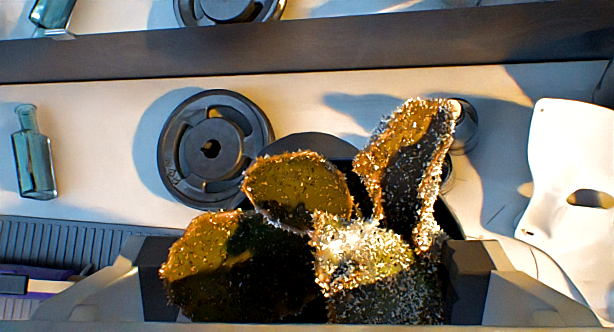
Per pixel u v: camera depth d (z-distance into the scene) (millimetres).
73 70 673
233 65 619
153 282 148
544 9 444
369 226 138
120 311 144
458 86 569
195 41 557
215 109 647
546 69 546
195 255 144
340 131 598
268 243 163
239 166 593
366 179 157
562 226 507
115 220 661
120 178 669
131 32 545
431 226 166
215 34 536
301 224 154
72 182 688
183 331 111
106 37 562
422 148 163
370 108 592
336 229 134
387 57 566
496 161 545
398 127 155
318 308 185
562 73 541
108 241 654
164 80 674
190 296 144
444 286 162
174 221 638
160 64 631
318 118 607
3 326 112
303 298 168
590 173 495
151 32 542
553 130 484
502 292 145
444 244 161
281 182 153
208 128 603
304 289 170
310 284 172
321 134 235
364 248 137
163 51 590
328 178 164
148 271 147
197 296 146
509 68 557
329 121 603
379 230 155
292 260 168
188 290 144
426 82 579
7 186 717
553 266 515
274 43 549
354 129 593
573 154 494
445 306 159
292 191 156
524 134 542
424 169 166
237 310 157
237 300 157
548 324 126
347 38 525
